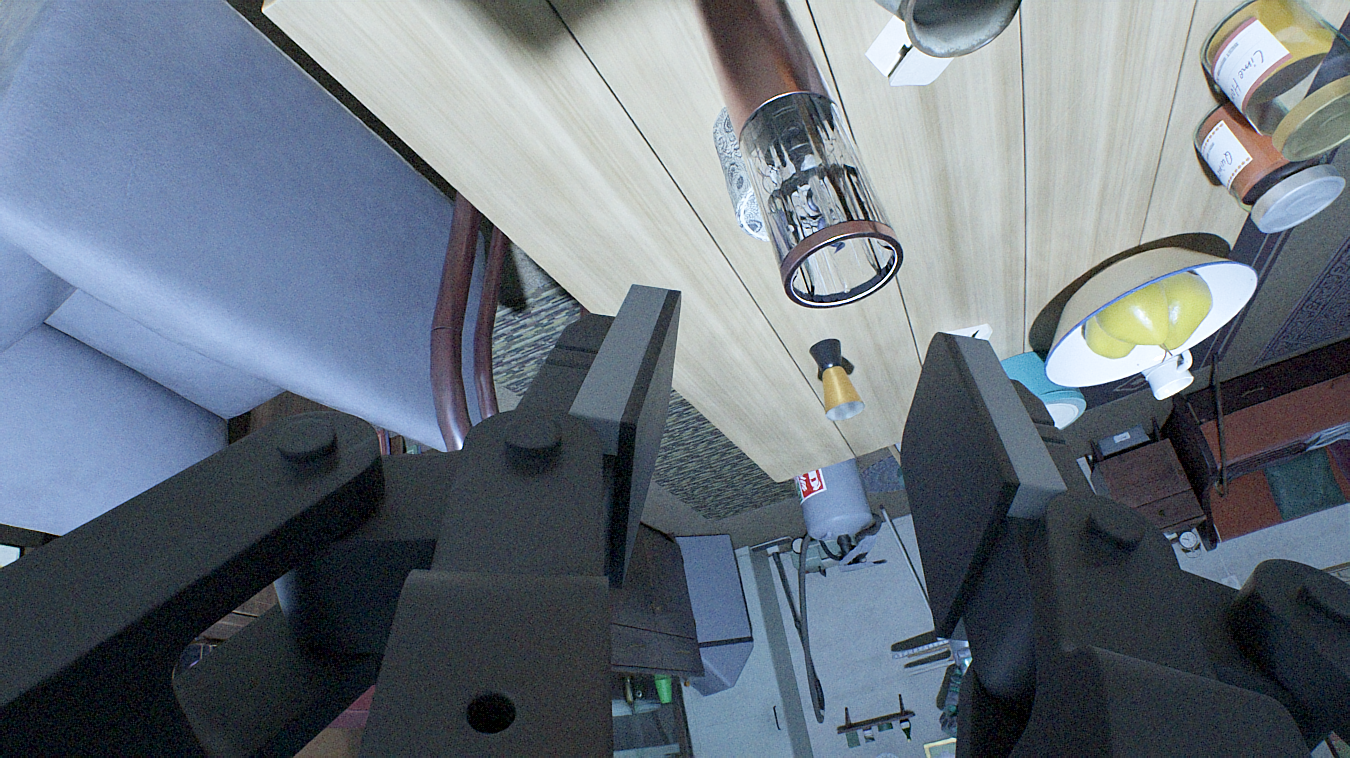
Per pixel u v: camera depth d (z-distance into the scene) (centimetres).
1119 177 63.8
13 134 49.0
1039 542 6.0
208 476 5.4
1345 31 146.1
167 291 59.2
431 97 44.7
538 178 52.9
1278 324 297.5
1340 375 322.7
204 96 68.7
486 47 42.3
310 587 5.8
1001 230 68.6
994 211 65.7
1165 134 59.4
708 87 48.2
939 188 61.6
